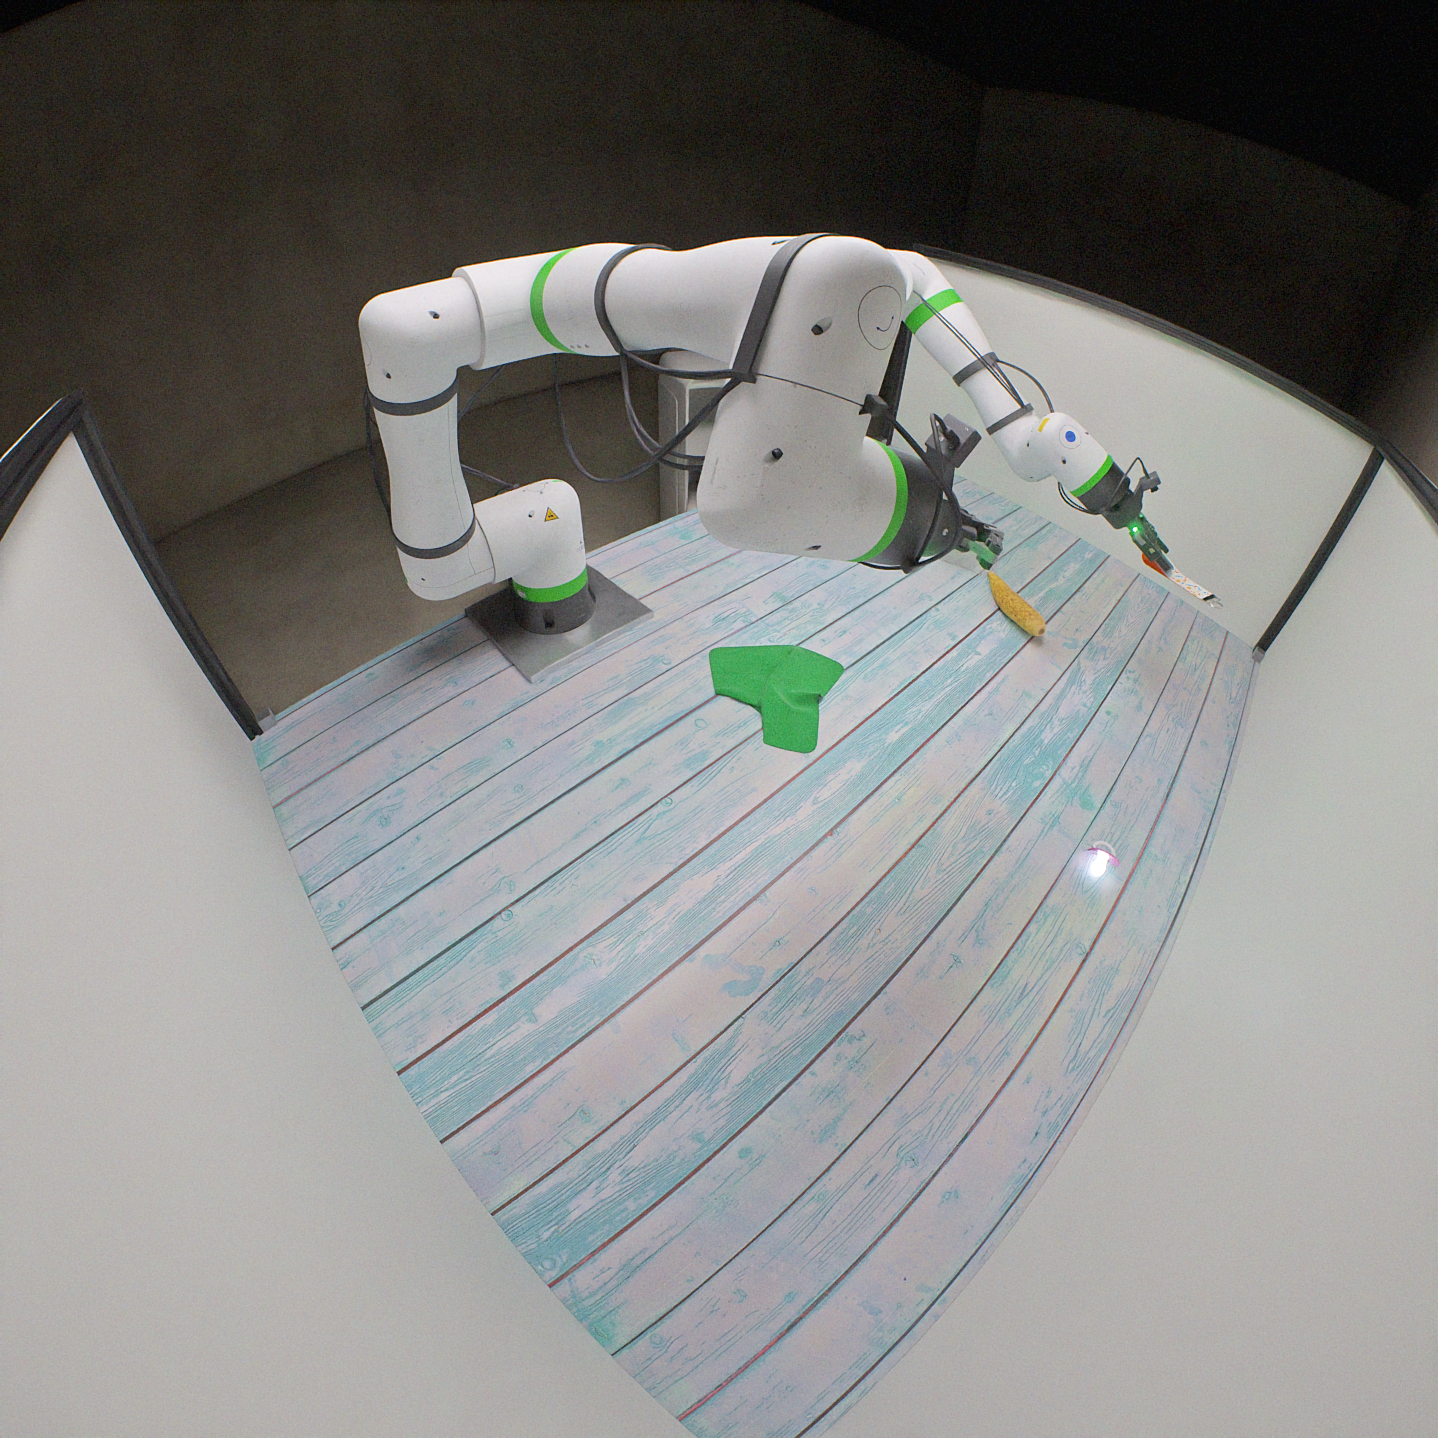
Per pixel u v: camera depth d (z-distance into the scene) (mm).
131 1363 65
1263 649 1145
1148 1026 588
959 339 884
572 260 463
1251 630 1173
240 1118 237
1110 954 693
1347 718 521
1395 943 249
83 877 218
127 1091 162
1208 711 1020
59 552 329
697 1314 433
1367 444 731
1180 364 988
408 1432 137
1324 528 905
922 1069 608
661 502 2381
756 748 912
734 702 973
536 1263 458
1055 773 899
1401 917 256
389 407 548
